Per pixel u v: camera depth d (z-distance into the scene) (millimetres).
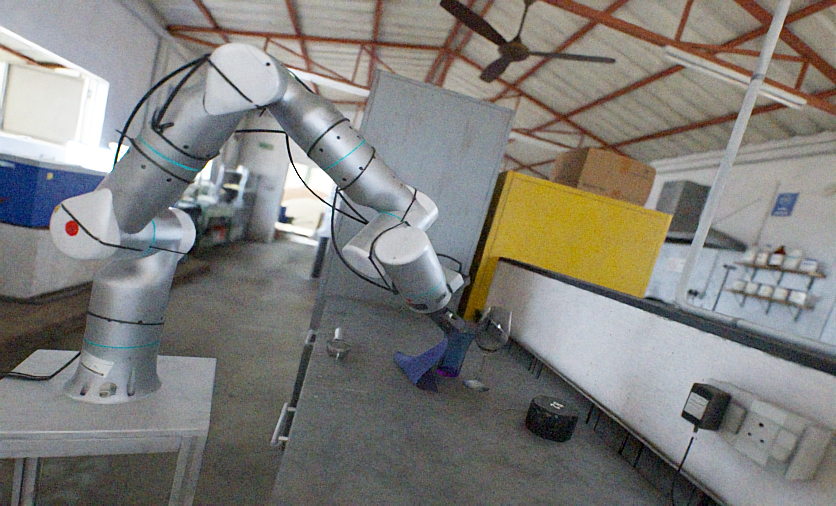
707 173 4862
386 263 715
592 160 1905
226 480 1573
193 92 610
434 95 1669
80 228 656
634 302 932
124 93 4193
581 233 1911
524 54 2441
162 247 770
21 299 2574
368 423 722
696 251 844
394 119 1657
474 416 847
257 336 3215
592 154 1900
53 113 3882
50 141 3891
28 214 2486
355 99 7871
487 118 1728
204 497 1463
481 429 795
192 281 4421
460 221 1789
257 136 8552
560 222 1880
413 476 597
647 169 1986
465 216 1789
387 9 4300
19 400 709
